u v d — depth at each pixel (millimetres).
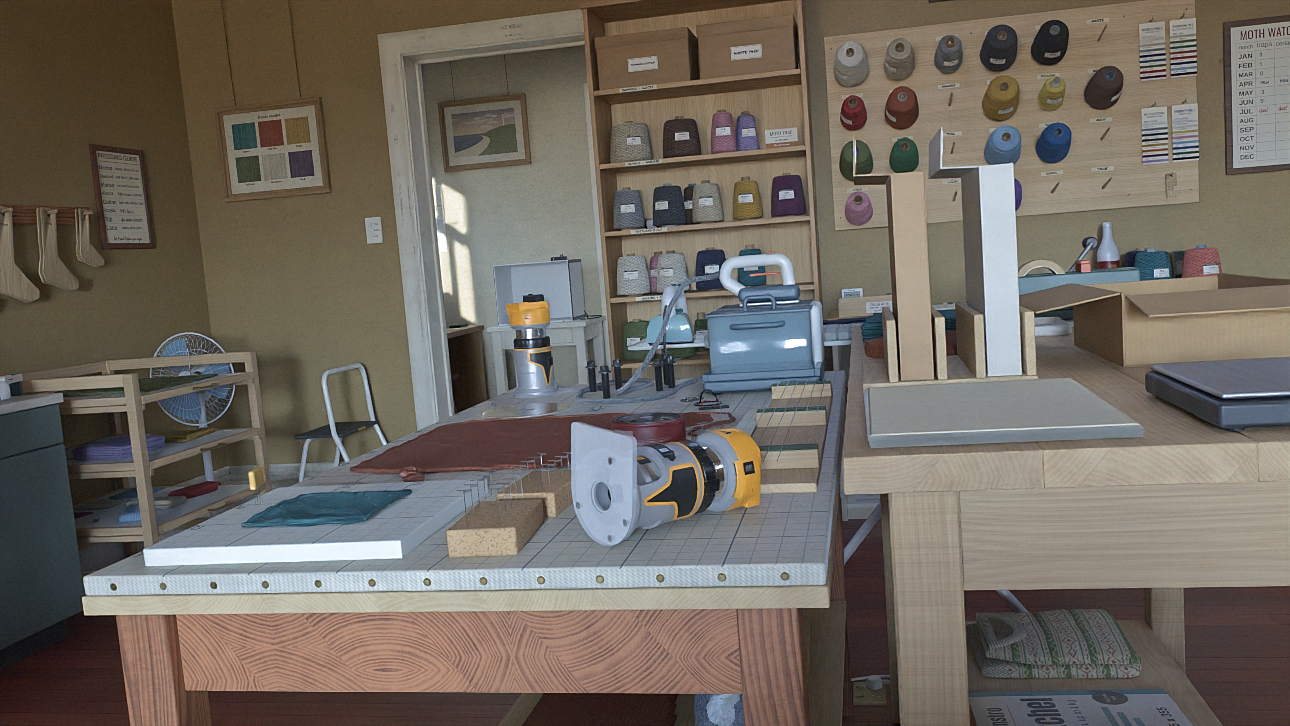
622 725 1798
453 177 6752
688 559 1049
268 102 4869
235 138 4936
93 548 4221
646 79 4251
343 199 4885
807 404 1907
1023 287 2180
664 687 1076
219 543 1178
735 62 4178
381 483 1445
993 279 1378
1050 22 4058
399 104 4770
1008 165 1358
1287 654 2641
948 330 1937
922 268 1393
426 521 1208
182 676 1181
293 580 1111
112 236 4441
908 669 1038
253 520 1260
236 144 4939
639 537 1145
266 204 4960
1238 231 4192
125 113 4575
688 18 4469
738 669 1059
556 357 6762
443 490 1368
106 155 4432
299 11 4819
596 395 2350
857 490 987
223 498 3965
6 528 3210
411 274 4852
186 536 1224
